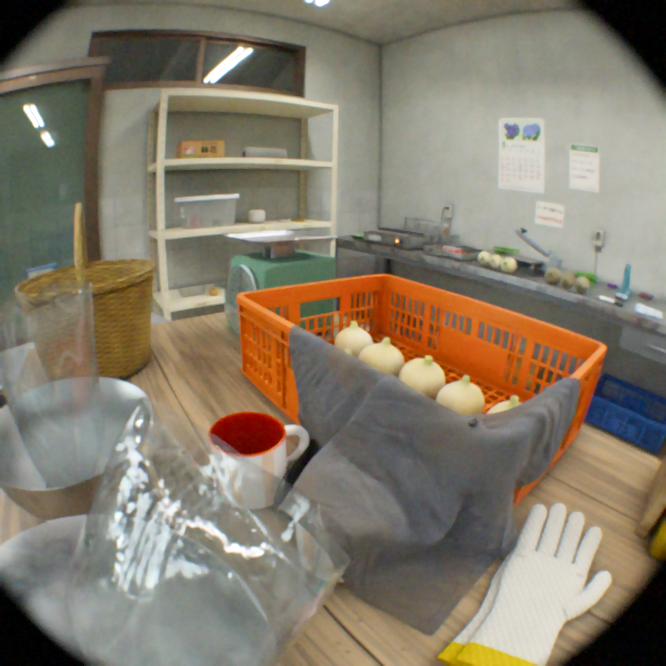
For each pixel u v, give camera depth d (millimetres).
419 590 275
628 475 373
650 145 1251
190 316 2586
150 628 212
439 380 576
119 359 623
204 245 2495
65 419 433
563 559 256
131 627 207
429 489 303
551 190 1924
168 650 194
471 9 1740
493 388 629
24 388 572
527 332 569
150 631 209
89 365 582
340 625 248
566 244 1927
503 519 272
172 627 216
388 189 3131
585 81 1450
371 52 2707
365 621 246
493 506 268
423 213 2870
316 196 2885
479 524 278
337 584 289
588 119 1544
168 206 2261
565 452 454
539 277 1680
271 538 344
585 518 324
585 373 372
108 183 1970
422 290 756
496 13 1698
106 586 223
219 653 194
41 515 253
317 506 286
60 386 430
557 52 1515
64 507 257
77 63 1481
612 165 1516
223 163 2003
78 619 185
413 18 2076
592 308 1308
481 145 2268
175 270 2425
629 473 377
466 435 279
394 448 340
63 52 1415
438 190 2692
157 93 1934
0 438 320
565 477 403
